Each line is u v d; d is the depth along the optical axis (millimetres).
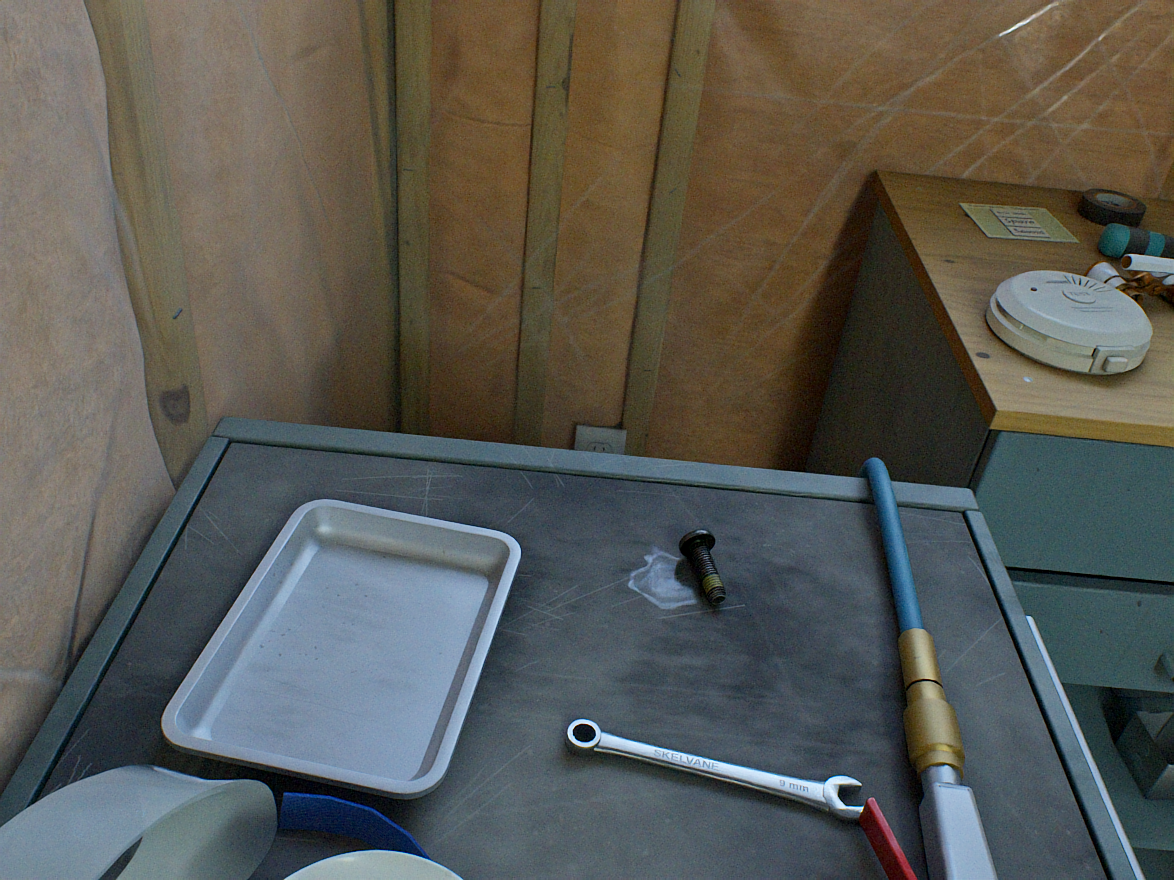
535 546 542
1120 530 856
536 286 1310
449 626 489
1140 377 847
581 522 561
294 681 454
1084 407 800
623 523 564
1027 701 486
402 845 367
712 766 434
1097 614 913
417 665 468
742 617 514
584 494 581
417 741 434
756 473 608
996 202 1136
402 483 574
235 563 512
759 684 479
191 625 477
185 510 537
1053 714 478
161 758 418
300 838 396
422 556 525
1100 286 895
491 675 469
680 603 518
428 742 435
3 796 396
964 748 460
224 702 441
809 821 422
